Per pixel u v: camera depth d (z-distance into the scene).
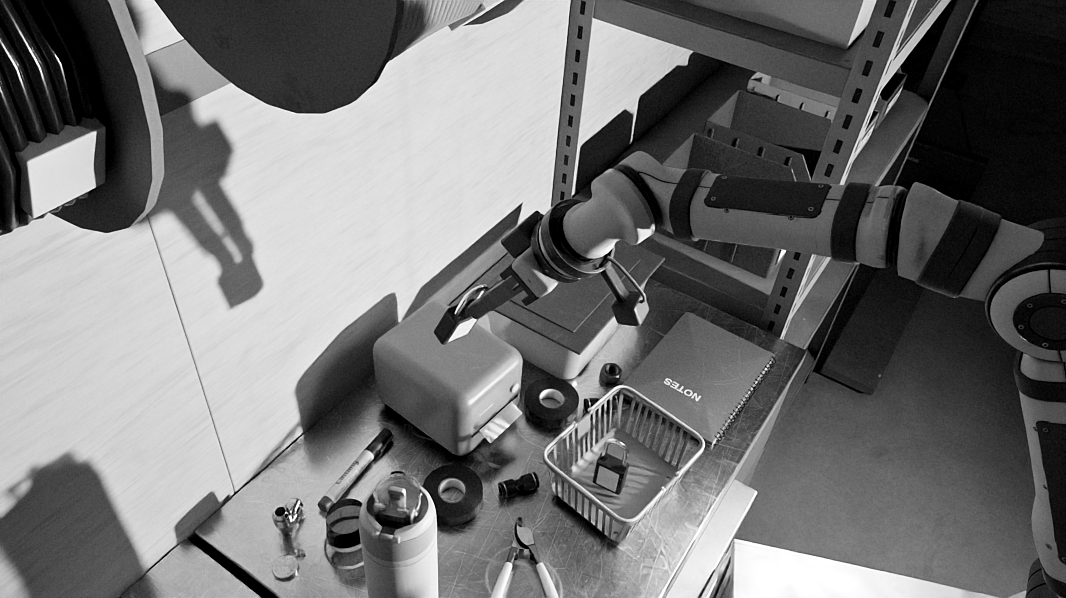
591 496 0.963
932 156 3.166
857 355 2.484
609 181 0.621
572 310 1.172
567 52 1.284
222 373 0.926
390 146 1.007
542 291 0.708
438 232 1.190
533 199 1.414
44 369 0.728
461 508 1.017
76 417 0.780
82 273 0.718
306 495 1.043
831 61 1.067
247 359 0.951
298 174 0.891
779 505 2.180
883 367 2.453
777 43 1.099
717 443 1.133
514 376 1.068
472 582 0.968
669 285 1.429
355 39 0.474
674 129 1.738
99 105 0.357
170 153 0.741
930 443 2.357
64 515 0.821
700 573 1.051
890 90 1.853
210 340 0.887
